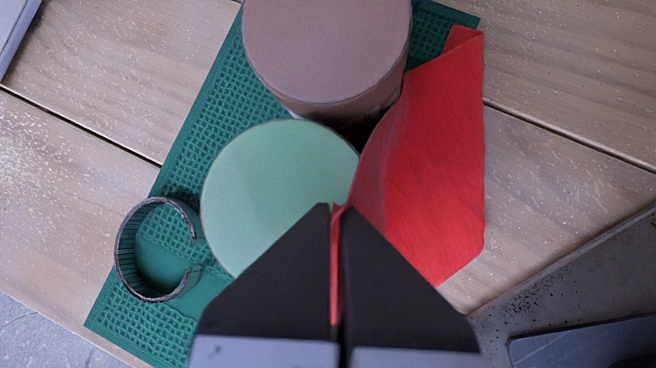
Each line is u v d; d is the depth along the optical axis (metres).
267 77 0.183
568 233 0.308
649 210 0.292
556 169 0.313
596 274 0.290
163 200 0.321
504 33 0.326
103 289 0.342
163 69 0.359
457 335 0.083
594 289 0.290
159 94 0.357
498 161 0.318
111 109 0.361
